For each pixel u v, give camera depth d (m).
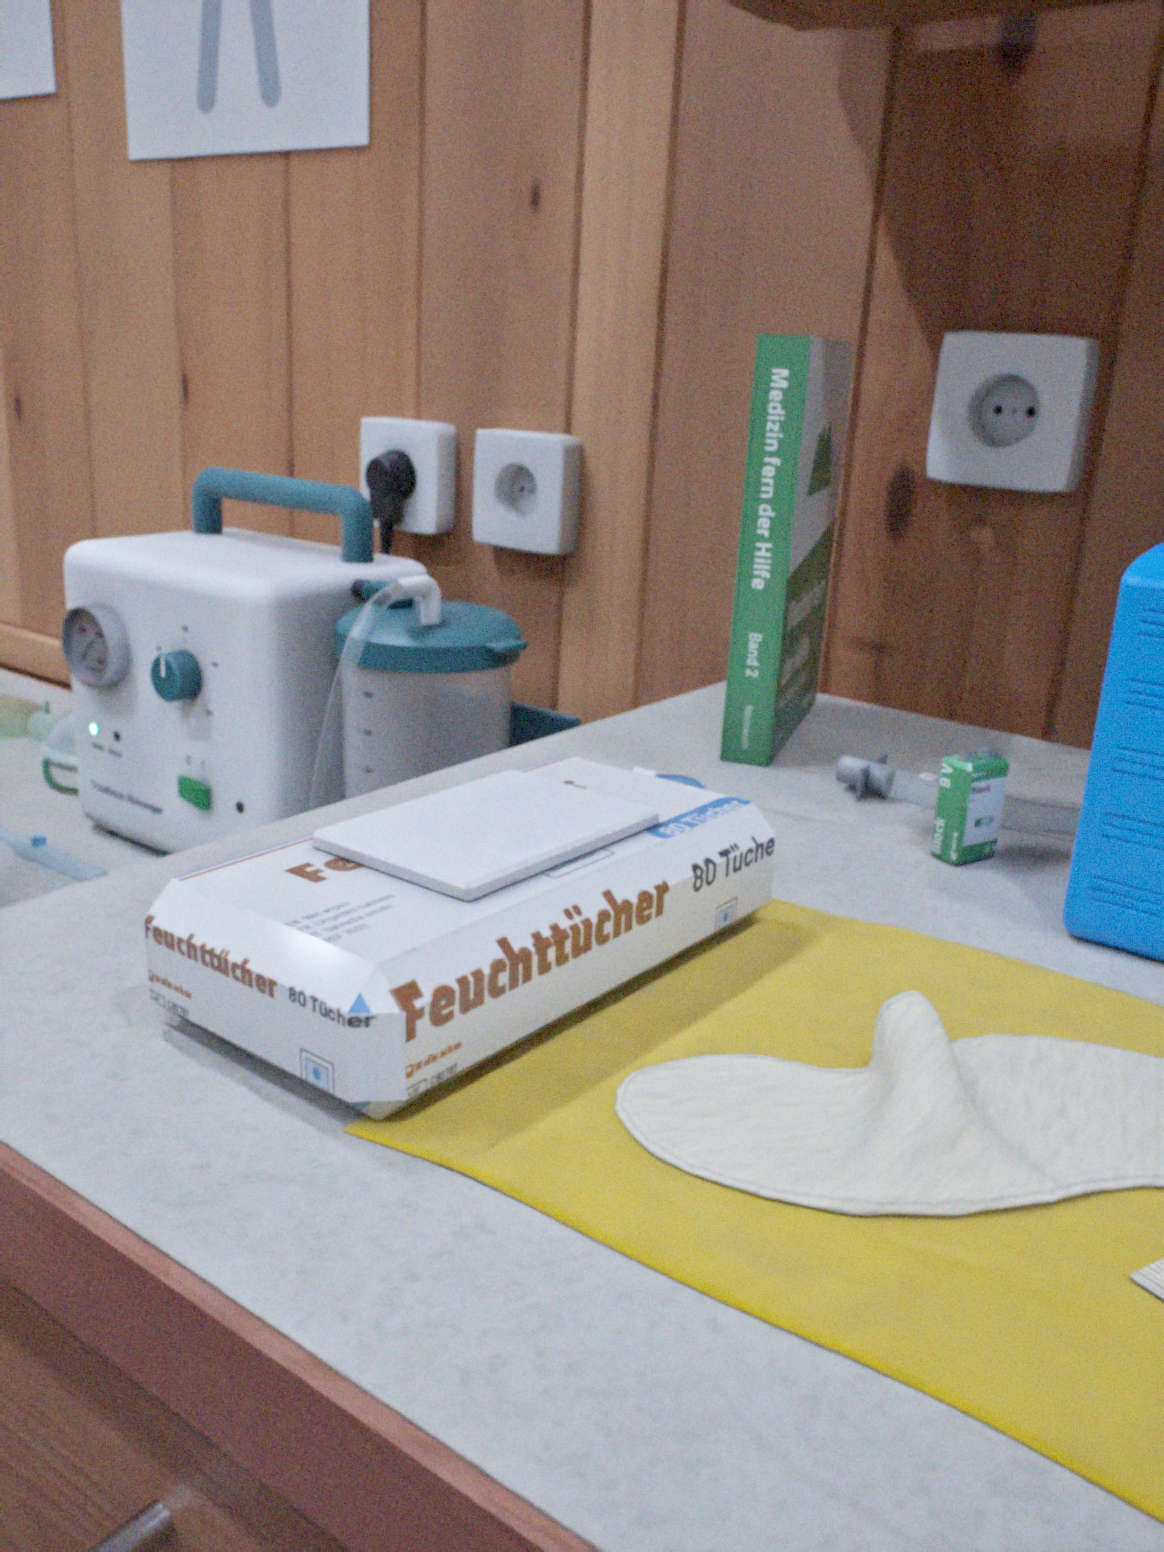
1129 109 0.688
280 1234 0.309
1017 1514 0.244
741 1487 0.247
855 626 0.845
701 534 0.899
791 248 0.816
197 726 0.873
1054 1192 0.334
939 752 0.727
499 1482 0.247
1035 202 0.726
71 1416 0.400
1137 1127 0.364
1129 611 0.451
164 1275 0.295
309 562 0.890
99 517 1.309
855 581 0.838
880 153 0.771
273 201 1.073
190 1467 0.362
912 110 0.754
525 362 0.956
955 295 0.762
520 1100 0.368
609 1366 0.275
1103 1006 0.440
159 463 1.234
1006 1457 0.257
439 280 0.987
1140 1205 0.336
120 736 0.929
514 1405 0.263
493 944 0.366
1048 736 0.789
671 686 0.940
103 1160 0.333
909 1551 0.235
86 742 0.957
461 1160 0.338
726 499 0.881
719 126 0.827
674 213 0.859
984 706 0.805
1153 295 0.700
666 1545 0.234
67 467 1.323
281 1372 0.273
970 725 0.786
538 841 0.413
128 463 1.262
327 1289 0.292
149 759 0.914
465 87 0.936
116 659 0.894
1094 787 0.472
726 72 0.817
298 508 0.920
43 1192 0.321
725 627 0.903
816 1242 0.315
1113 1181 0.342
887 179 0.771
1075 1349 0.285
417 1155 0.341
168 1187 0.324
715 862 0.445
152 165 1.151
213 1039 0.393
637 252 0.881
